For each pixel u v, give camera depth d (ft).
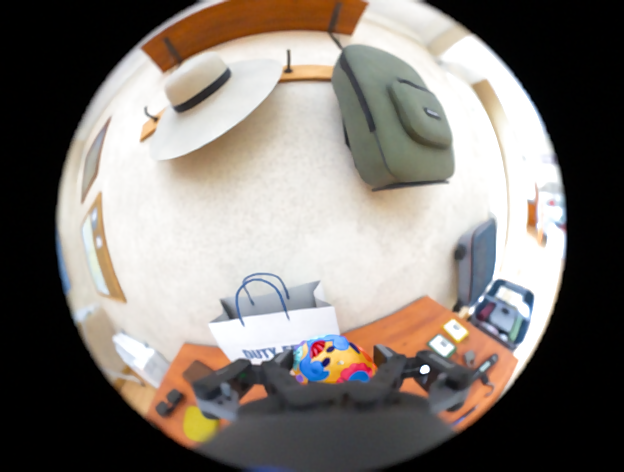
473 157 1.395
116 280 0.762
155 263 0.950
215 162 0.951
